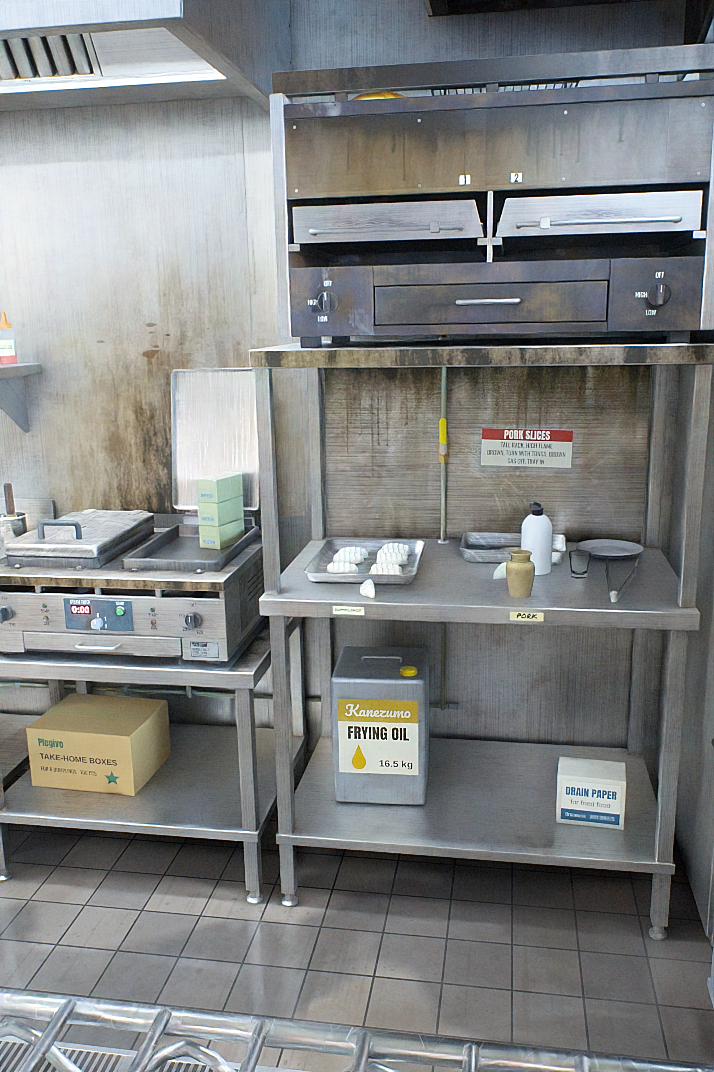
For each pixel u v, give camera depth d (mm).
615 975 2026
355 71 1828
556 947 2119
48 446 2734
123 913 2271
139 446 2684
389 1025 1897
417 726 2295
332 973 2050
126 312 2598
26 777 2541
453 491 2555
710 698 1952
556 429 2469
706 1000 1948
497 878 2382
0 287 2642
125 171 2506
